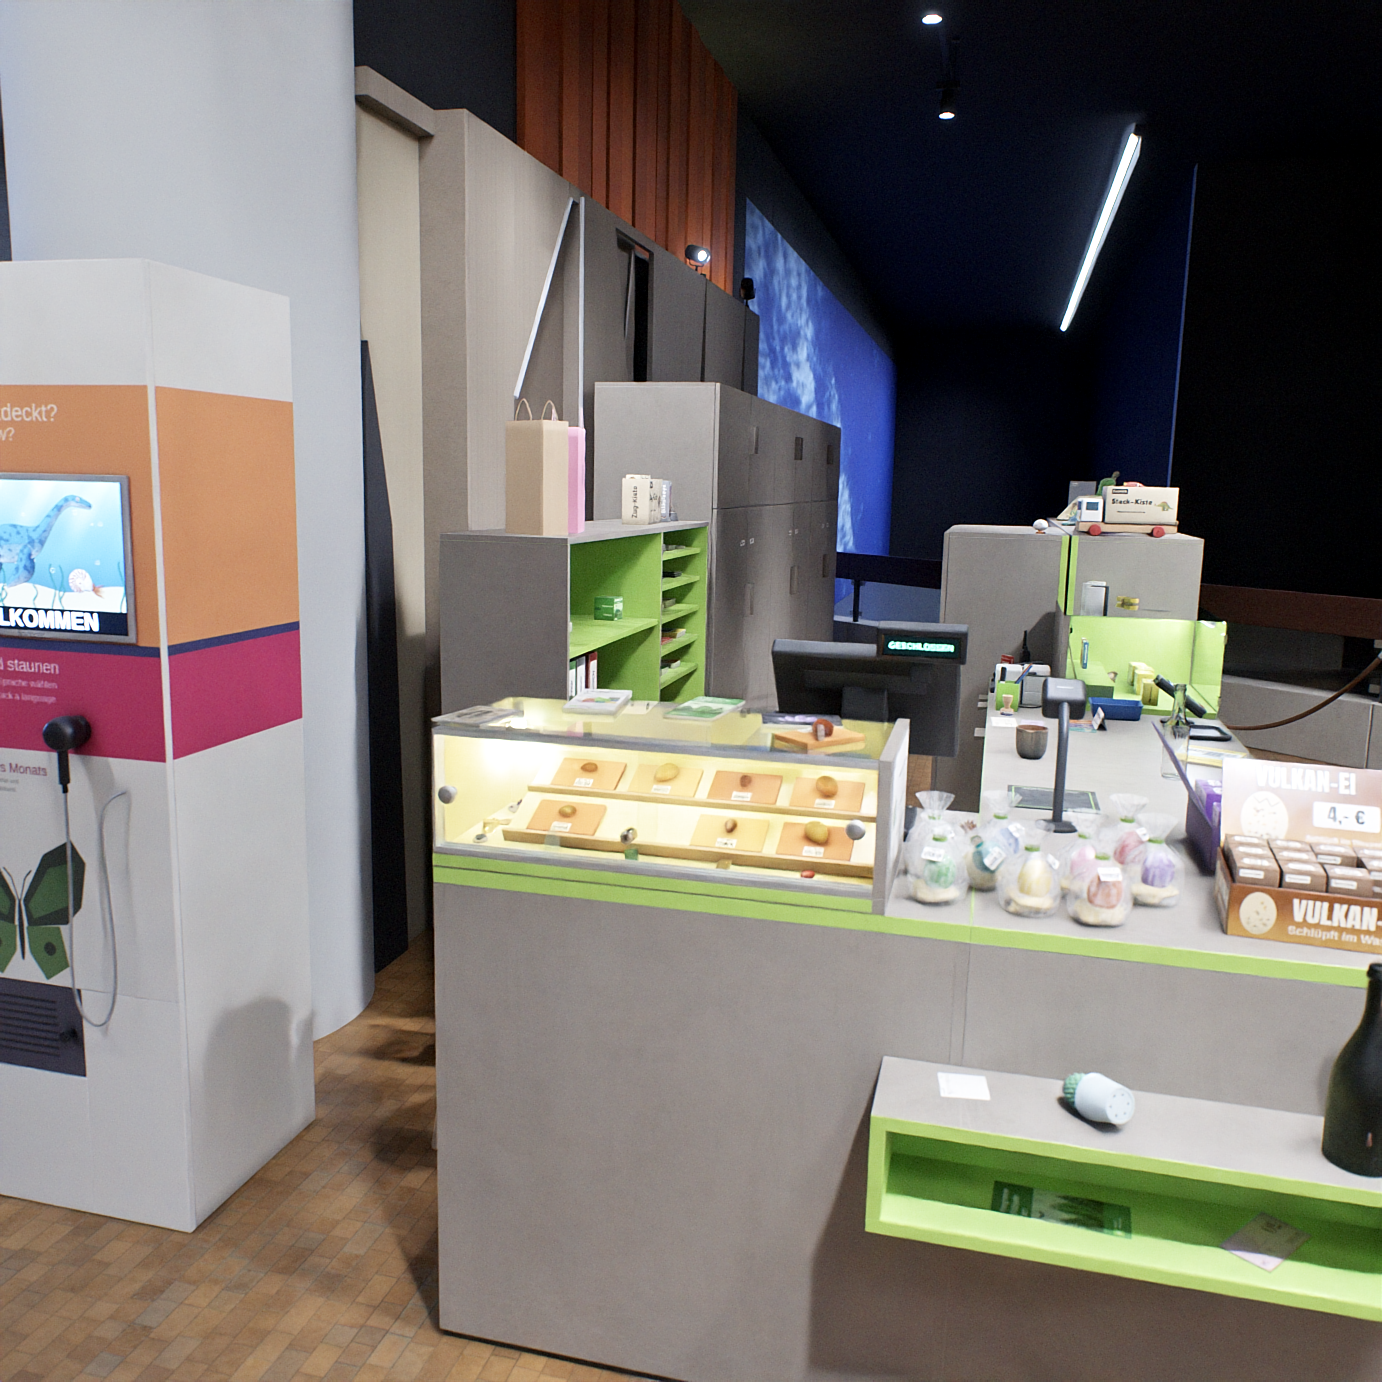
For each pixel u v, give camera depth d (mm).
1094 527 4346
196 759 2552
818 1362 2134
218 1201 2725
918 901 2050
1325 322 10687
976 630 4502
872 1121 1825
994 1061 1968
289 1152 2958
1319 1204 1870
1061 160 10785
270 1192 2792
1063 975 1918
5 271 2381
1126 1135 1783
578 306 5099
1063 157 10686
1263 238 10710
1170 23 7568
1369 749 7277
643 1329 2215
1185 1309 1950
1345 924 1866
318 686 3413
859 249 15081
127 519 2388
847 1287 2097
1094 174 11240
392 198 3866
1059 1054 1939
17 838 2589
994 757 3154
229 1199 2762
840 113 9557
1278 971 1833
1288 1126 1819
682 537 5015
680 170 7731
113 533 2400
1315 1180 1677
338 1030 3610
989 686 4276
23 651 2510
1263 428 10943
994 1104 1864
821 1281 2108
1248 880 1909
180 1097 2583
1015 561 4428
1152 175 11230
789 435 6721
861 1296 2093
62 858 2566
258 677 2749
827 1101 2054
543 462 3444
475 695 3527
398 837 4112
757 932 2039
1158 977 1880
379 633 3898
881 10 7462
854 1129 2049
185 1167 2609
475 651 3506
